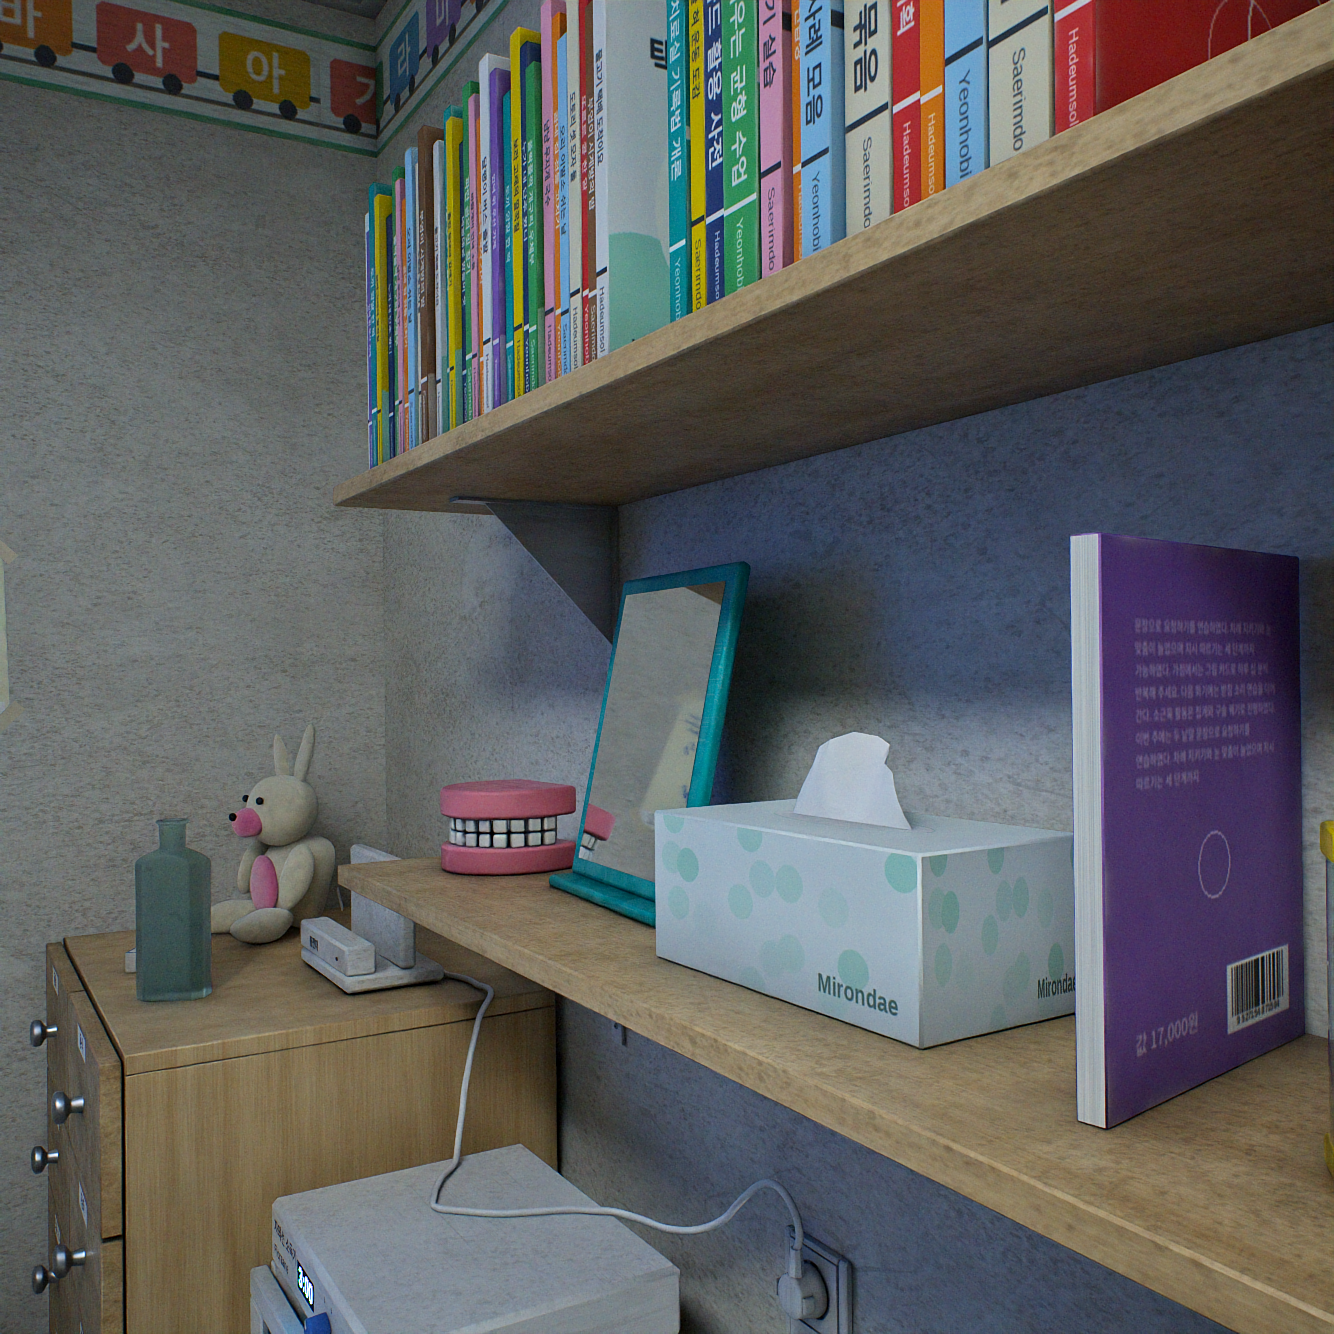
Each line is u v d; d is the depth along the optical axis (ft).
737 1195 3.346
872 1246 2.865
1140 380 2.203
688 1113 3.559
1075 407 2.328
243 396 5.582
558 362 2.621
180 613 5.444
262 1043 3.721
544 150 2.668
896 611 2.765
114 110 5.320
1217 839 1.738
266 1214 3.726
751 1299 3.294
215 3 5.531
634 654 3.281
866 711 2.858
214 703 5.514
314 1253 3.230
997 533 2.501
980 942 1.935
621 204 2.395
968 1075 1.753
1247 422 2.026
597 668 4.013
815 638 3.020
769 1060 1.834
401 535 5.667
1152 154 1.263
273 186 5.654
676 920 2.433
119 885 5.316
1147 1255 1.262
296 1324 3.240
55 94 5.206
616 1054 3.932
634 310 2.409
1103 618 1.540
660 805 2.976
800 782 3.079
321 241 5.763
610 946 2.605
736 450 2.910
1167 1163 1.437
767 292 1.809
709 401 2.381
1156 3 1.443
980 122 1.542
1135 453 2.214
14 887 5.115
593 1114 4.075
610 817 3.213
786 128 1.903
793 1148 3.124
